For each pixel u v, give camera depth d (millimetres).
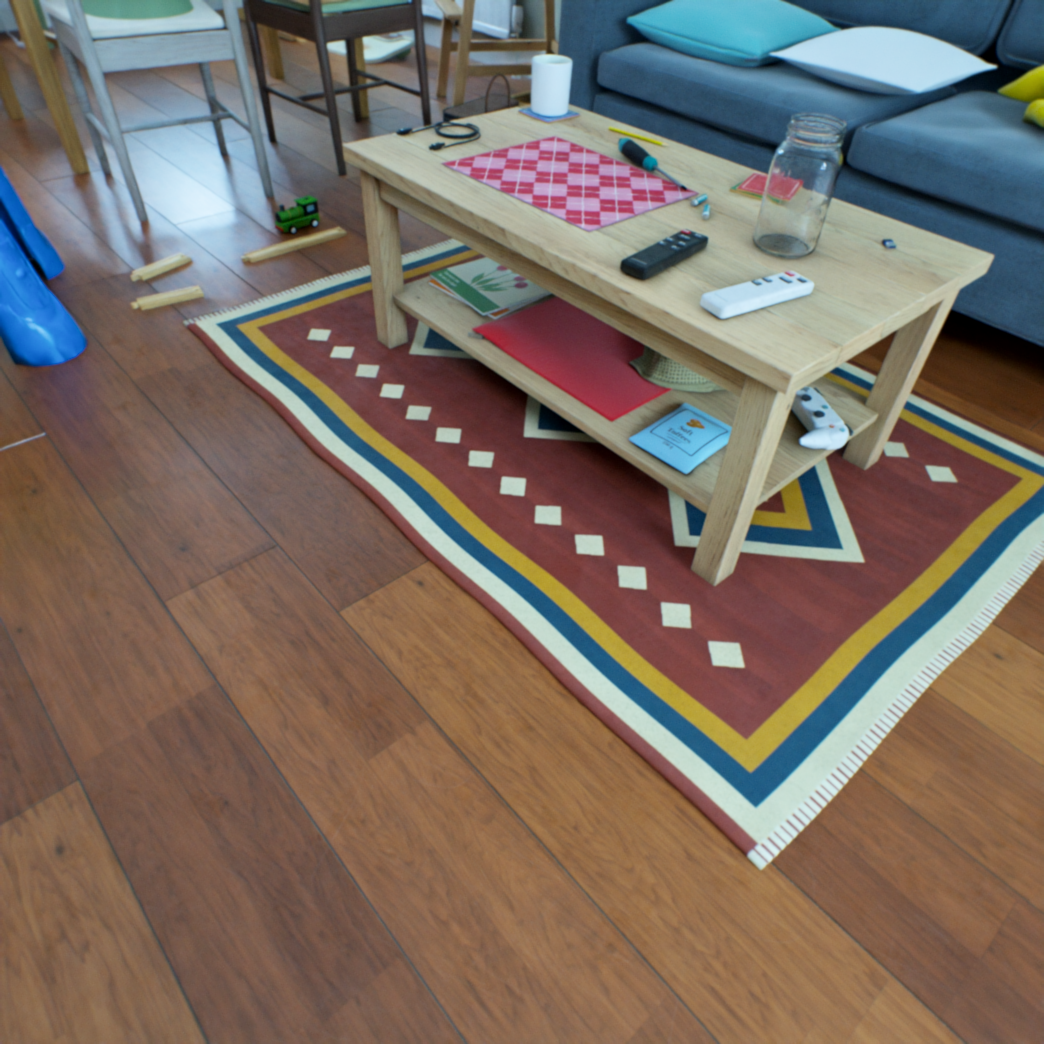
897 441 1487
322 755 959
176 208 2178
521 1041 746
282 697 1018
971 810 940
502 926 822
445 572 1188
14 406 1465
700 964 802
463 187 1270
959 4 1863
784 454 1246
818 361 911
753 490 1065
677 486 1180
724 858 885
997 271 1545
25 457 1358
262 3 2281
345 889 843
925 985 796
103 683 1023
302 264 1953
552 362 1420
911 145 1547
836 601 1175
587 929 823
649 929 826
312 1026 748
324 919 820
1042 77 1676
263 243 2034
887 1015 775
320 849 874
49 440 1395
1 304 1490
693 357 1025
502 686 1045
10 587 1138
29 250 1785
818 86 1756
